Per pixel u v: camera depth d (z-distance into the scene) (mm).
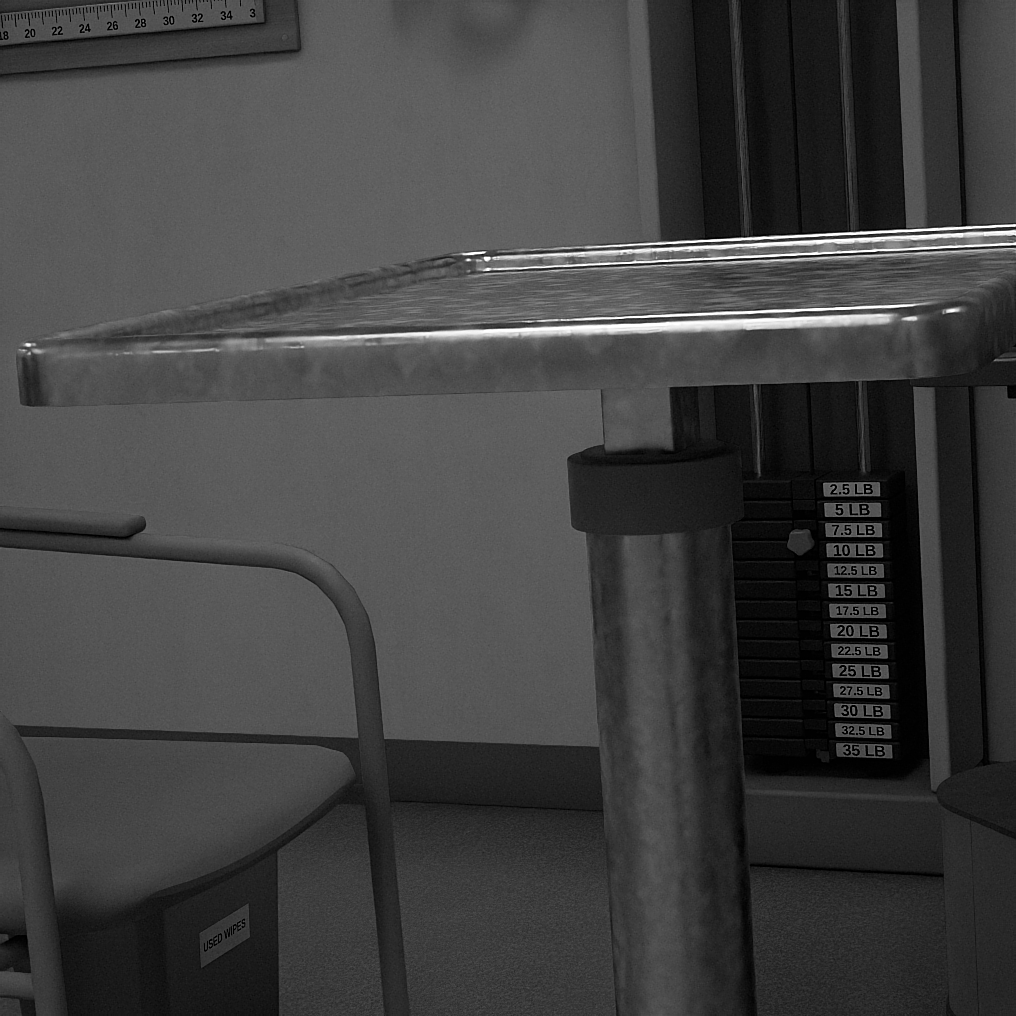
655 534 1556
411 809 4015
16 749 1963
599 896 3500
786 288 1584
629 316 1232
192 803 2318
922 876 3491
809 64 3587
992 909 2676
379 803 2498
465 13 3811
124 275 4115
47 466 4232
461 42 3821
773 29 3600
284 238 3991
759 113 3627
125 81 4057
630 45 3487
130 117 4064
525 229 3829
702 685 1583
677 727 1582
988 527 3624
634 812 1599
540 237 3821
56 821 2293
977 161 3547
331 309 1675
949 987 2803
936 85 3409
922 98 3345
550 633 3920
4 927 2050
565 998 3103
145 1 3997
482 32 3805
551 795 3959
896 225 3575
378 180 3911
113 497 4191
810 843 3549
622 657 1585
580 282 1778
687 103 3616
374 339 1270
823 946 3229
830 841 3537
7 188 4176
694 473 1554
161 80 4031
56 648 4284
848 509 3518
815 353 1200
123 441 4166
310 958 3319
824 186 3607
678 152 3582
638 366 1228
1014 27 3497
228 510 4110
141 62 4025
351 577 4041
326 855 3790
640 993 1619
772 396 3687
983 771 2855
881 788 3532
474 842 3805
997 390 3587
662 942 1605
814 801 3537
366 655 2478
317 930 3434
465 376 1257
